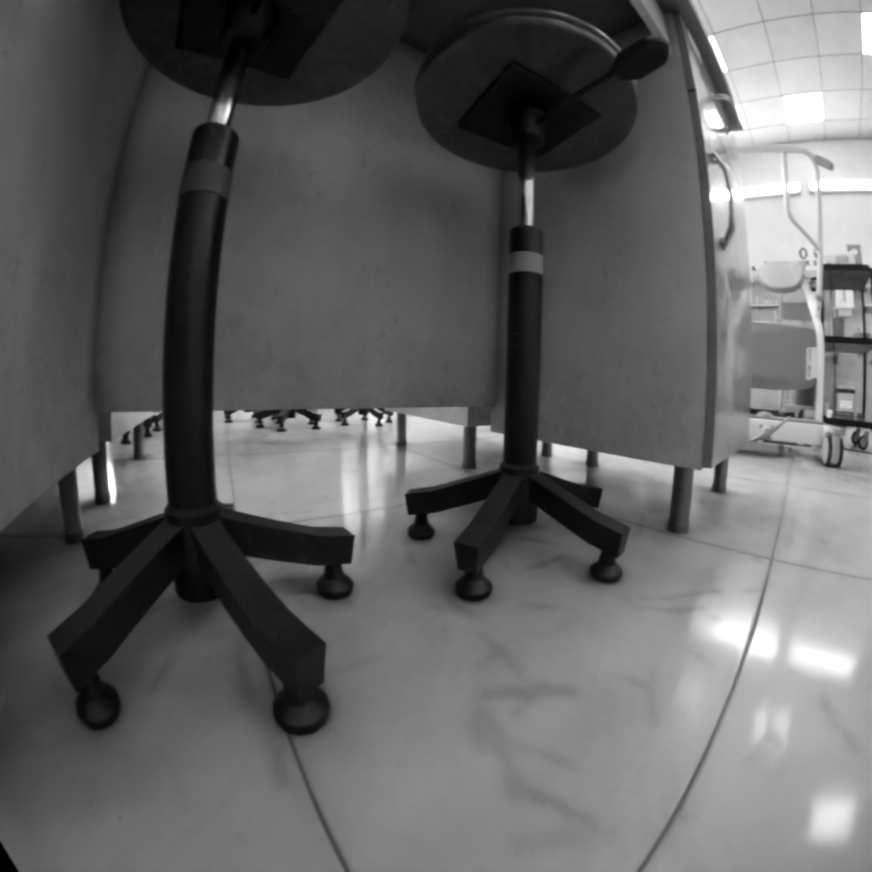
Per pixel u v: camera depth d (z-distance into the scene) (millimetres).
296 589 362
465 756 195
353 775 168
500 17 337
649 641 307
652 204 562
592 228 661
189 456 237
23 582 144
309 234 563
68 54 85
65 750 63
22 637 95
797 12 1614
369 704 229
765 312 4074
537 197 765
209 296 247
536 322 508
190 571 232
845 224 2985
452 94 466
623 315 619
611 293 637
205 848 84
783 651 244
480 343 839
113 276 338
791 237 3662
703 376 511
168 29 195
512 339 511
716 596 366
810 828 83
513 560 490
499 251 861
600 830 138
